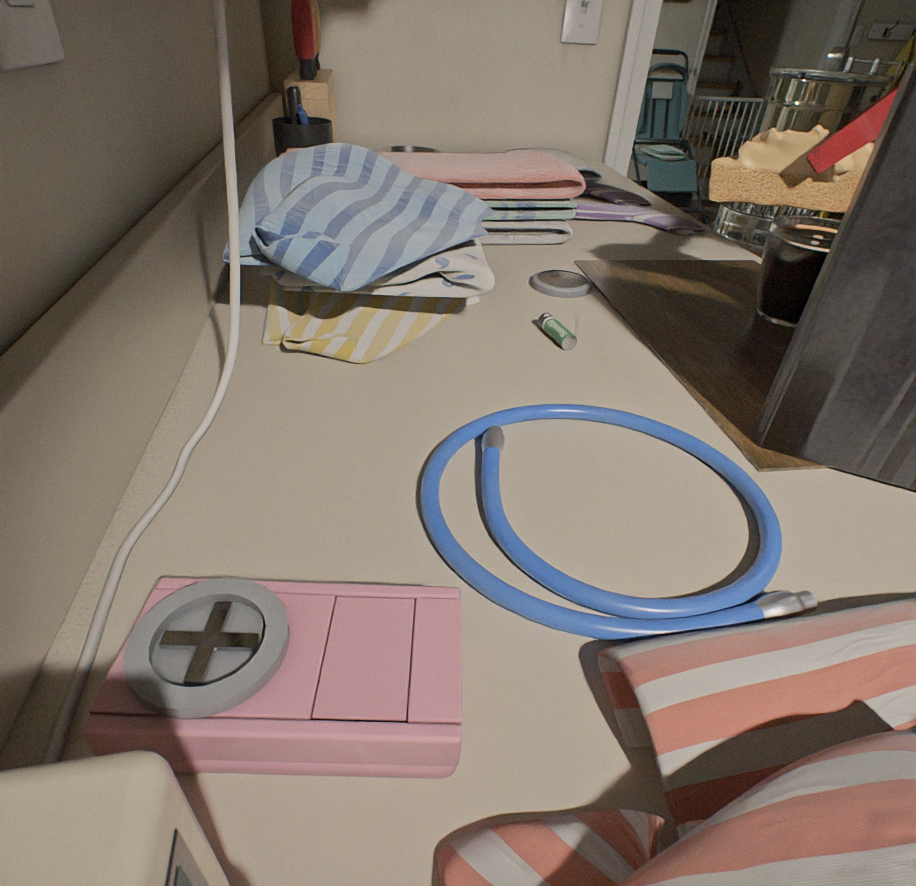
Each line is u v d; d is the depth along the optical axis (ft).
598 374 1.534
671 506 1.121
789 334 1.772
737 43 17.010
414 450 1.228
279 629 0.714
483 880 0.596
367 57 3.528
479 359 1.572
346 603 0.776
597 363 1.584
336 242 1.420
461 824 0.660
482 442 1.208
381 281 1.561
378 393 1.407
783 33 15.255
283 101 3.601
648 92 12.866
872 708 0.723
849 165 1.404
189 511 1.049
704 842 0.548
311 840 0.640
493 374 1.508
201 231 1.659
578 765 0.719
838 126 9.464
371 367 1.509
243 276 1.976
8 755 0.697
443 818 0.664
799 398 1.188
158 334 1.282
